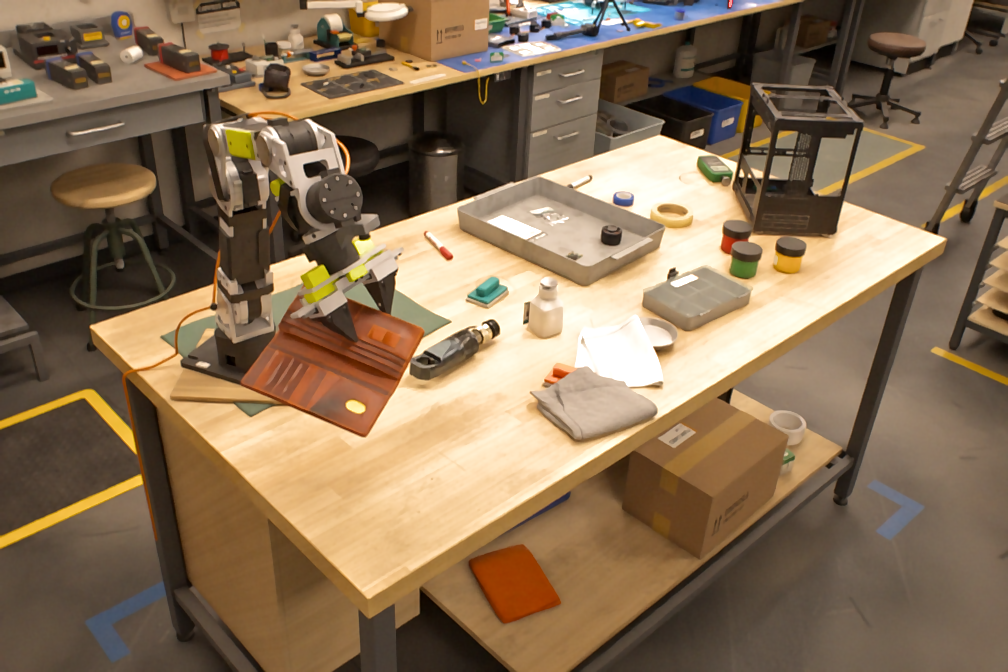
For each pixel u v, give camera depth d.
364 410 1.274
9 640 2.217
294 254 3.765
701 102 5.472
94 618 2.281
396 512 1.407
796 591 2.450
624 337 1.798
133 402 1.855
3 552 2.451
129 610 2.306
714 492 2.166
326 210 1.192
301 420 1.587
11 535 2.499
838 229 2.326
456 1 3.698
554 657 1.997
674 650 2.272
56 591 2.348
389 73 3.596
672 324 1.905
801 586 2.465
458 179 4.129
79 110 2.766
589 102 4.262
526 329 1.865
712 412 2.430
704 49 6.027
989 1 7.781
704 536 2.217
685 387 1.717
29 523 2.539
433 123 4.693
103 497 2.637
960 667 2.264
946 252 4.202
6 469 2.719
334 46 3.823
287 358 1.309
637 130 4.632
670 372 1.756
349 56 3.676
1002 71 6.771
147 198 3.798
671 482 2.231
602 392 1.654
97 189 3.094
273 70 3.288
